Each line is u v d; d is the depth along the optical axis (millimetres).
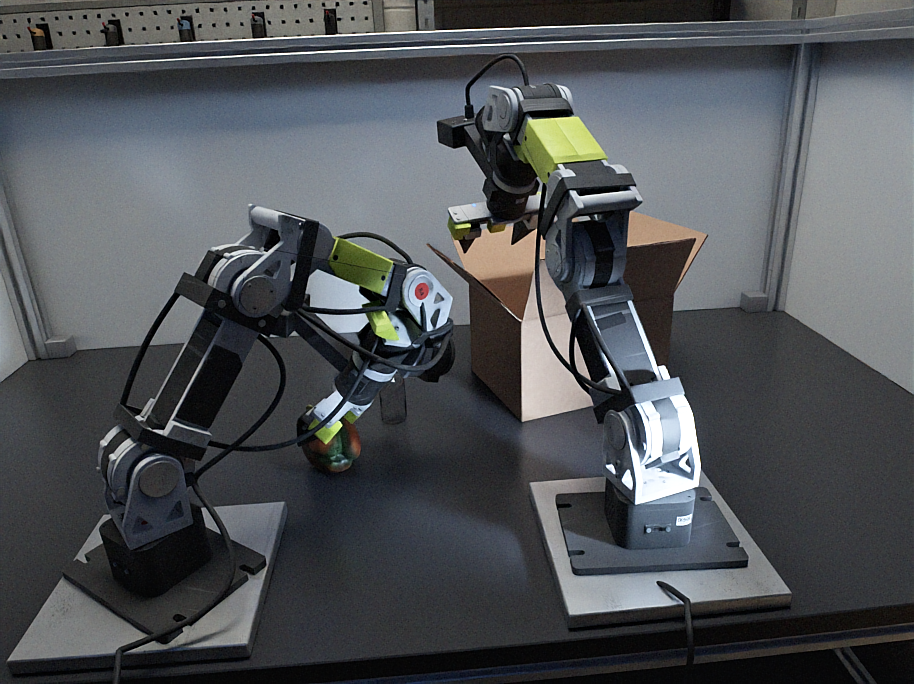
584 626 625
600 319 704
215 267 630
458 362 1205
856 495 795
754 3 1966
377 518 794
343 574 707
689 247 947
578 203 668
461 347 1269
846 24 1058
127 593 653
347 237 775
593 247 704
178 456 648
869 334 1117
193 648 599
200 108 1180
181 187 1230
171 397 647
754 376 1104
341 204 1265
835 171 1177
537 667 645
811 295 1279
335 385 829
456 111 1217
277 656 609
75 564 696
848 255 1158
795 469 851
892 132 1027
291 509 817
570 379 999
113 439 631
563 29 1141
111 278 1284
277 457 929
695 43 1166
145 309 1313
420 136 1229
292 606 666
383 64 1177
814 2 1976
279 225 637
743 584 645
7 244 1205
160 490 626
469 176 1264
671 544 684
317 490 852
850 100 1122
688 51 1208
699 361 1168
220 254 643
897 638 665
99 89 1155
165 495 633
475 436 962
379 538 760
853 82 1110
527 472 871
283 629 639
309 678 607
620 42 1156
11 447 981
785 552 709
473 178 1266
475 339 1126
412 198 1272
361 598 673
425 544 747
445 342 786
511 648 612
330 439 793
